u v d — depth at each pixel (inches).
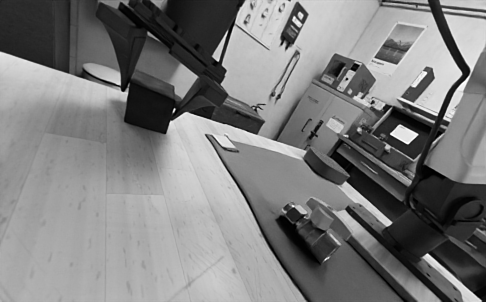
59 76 9.95
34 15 32.31
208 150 11.83
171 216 6.62
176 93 73.40
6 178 4.97
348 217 13.12
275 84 91.14
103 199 5.85
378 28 90.43
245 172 11.73
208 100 7.87
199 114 73.58
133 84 8.78
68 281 4.03
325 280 7.81
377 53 90.02
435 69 74.13
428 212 11.44
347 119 76.30
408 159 64.49
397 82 83.27
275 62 84.10
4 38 32.37
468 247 46.90
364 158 66.11
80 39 53.16
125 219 5.71
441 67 72.86
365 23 92.89
